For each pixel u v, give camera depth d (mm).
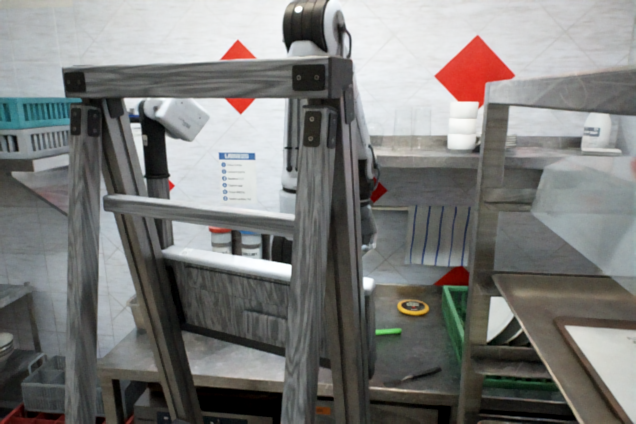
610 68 252
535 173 1738
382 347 1537
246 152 1863
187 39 1784
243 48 1765
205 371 1404
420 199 1818
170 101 872
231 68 614
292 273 606
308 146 583
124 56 1832
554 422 623
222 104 1828
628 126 1594
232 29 1753
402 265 1894
